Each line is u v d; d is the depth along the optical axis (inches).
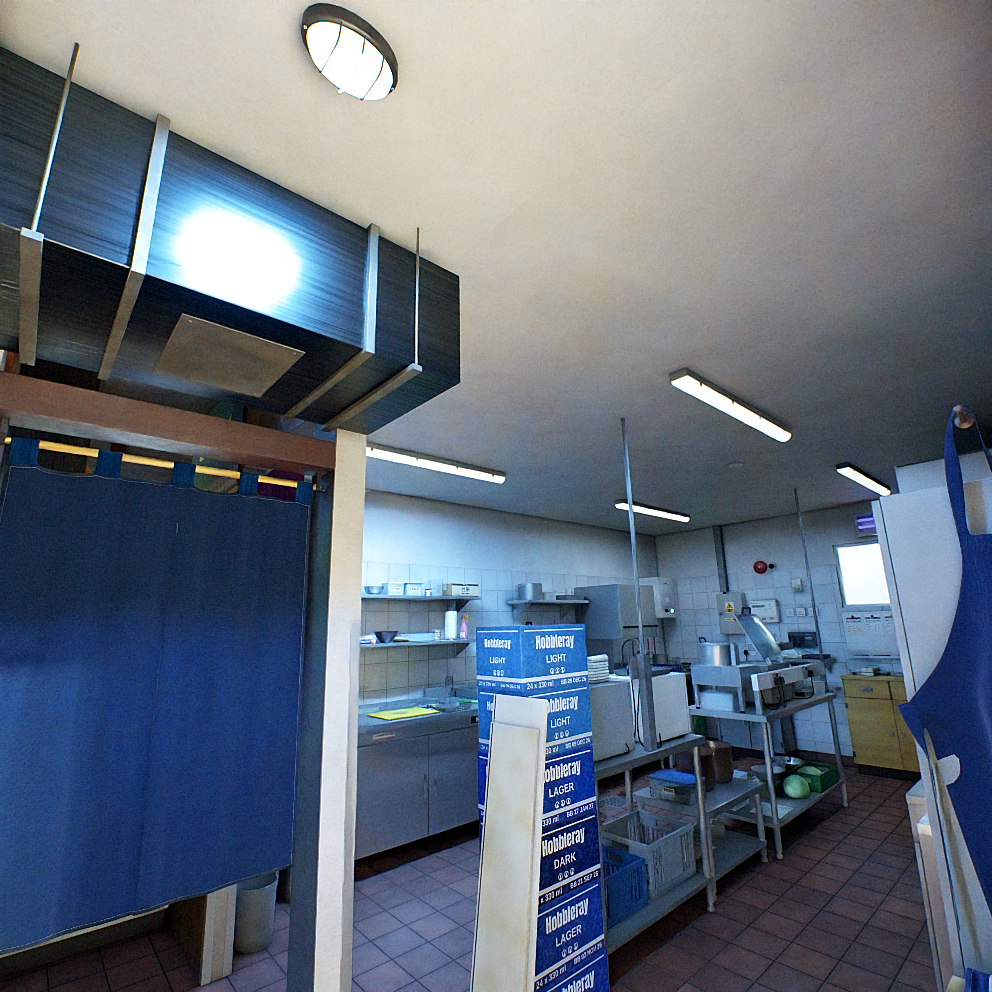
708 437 132.09
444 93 44.74
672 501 202.41
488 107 46.09
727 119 47.62
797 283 71.63
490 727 82.69
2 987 85.61
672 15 39.12
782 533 234.67
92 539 56.03
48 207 36.92
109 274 40.36
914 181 54.73
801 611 223.35
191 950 92.40
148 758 55.72
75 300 43.37
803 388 104.89
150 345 50.66
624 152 50.91
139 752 55.26
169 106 44.99
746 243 63.75
